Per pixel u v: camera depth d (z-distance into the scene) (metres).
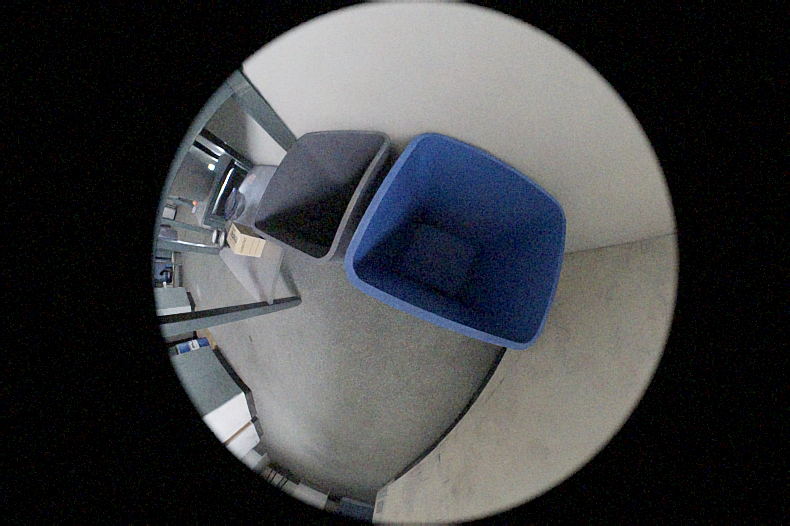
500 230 0.389
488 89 0.098
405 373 0.593
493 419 0.323
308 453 0.471
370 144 0.247
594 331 0.180
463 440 0.352
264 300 0.400
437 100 0.144
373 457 0.508
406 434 0.548
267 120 0.150
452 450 0.345
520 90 0.078
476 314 0.315
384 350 0.603
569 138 0.095
